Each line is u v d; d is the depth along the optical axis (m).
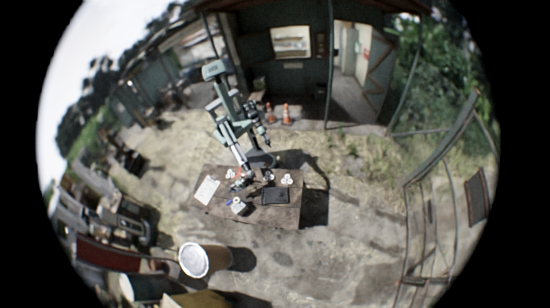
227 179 1.372
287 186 1.215
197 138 3.189
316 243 1.395
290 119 2.856
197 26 1.992
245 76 3.074
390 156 1.889
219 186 1.331
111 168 3.445
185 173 2.534
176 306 0.364
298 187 1.189
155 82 5.180
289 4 1.775
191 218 1.875
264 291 1.032
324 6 1.622
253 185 1.282
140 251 1.322
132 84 3.824
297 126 2.799
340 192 1.778
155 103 5.364
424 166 0.985
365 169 1.894
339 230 1.429
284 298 0.923
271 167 2.020
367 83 2.541
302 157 2.303
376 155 1.808
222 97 1.230
